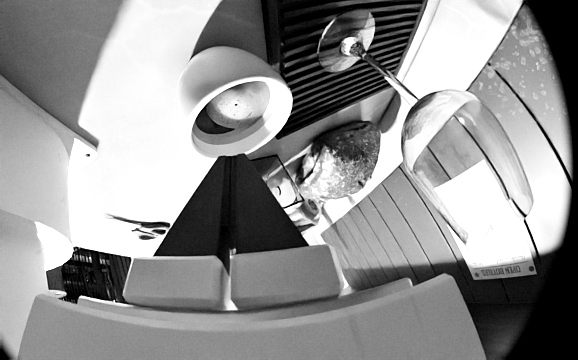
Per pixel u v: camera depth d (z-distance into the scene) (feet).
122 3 0.258
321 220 3.464
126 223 0.840
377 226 1.867
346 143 0.961
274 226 0.169
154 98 0.460
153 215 0.930
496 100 0.504
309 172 1.159
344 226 2.676
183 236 0.166
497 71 0.455
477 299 0.782
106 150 0.502
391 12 0.502
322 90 0.699
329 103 0.777
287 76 0.565
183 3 0.314
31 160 0.255
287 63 0.523
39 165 0.274
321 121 0.926
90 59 0.304
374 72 0.728
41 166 0.279
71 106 0.350
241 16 0.388
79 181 0.527
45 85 0.278
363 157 0.981
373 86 0.827
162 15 0.314
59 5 0.193
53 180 0.308
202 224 0.176
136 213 0.843
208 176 0.227
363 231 2.196
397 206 1.477
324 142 0.978
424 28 0.643
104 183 0.596
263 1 0.360
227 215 0.187
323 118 0.850
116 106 0.420
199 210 0.189
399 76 0.899
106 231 0.842
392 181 1.426
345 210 2.399
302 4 0.400
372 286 2.477
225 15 0.372
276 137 0.820
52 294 3.264
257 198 0.195
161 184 0.761
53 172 0.315
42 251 0.271
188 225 0.176
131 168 0.610
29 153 0.254
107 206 0.699
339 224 2.821
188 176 0.804
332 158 0.951
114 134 0.477
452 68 0.637
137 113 0.468
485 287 0.720
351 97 0.813
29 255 0.227
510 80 0.409
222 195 0.203
